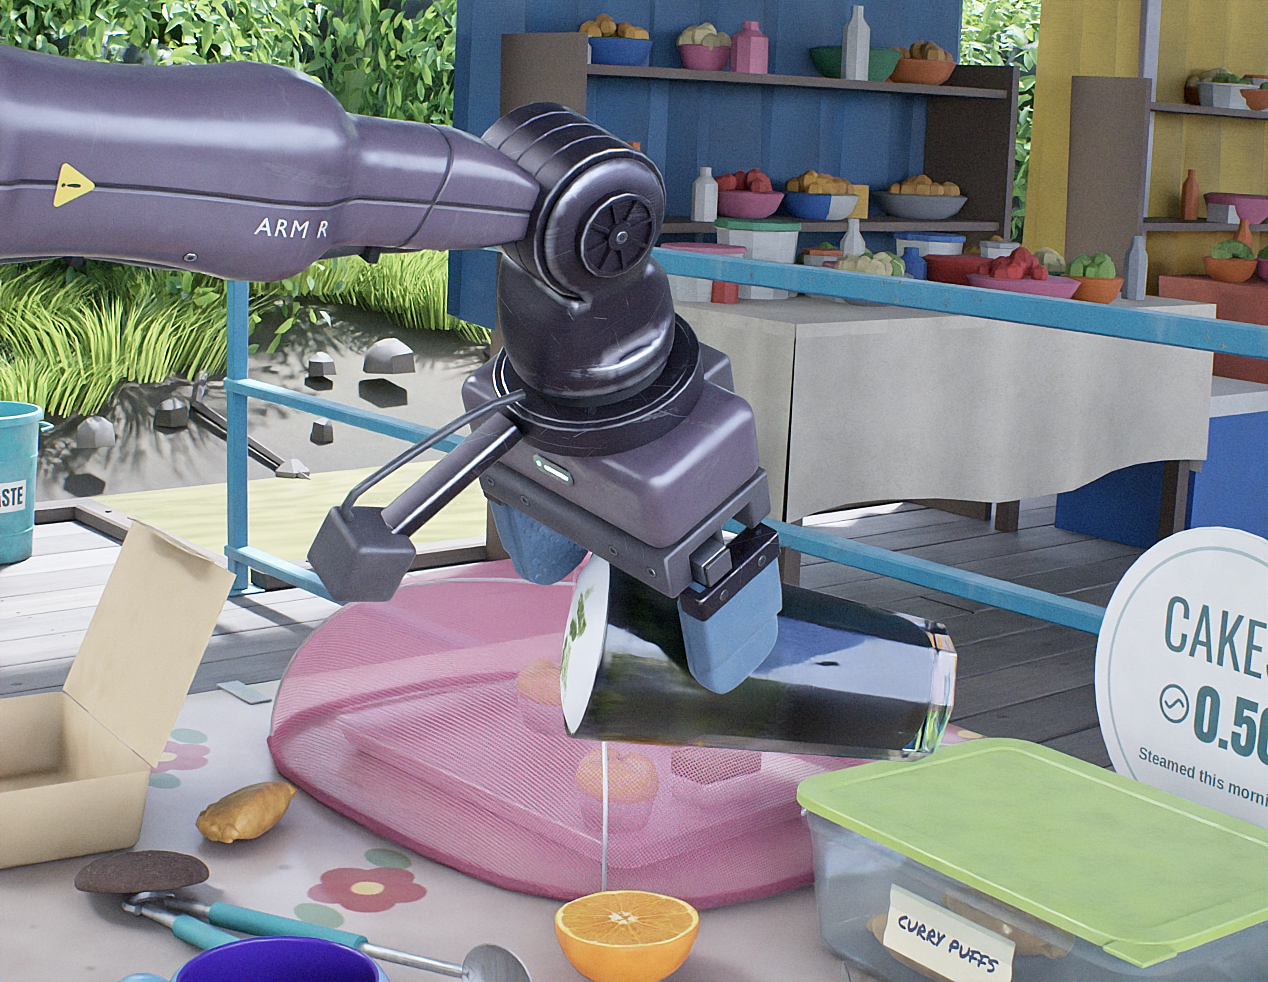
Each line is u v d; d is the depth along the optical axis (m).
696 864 1.123
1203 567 1.098
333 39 15.643
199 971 0.825
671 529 0.634
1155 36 6.602
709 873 1.055
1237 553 1.076
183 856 1.030
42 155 0.460
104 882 0.995
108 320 9.341
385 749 1.252
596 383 0.618
